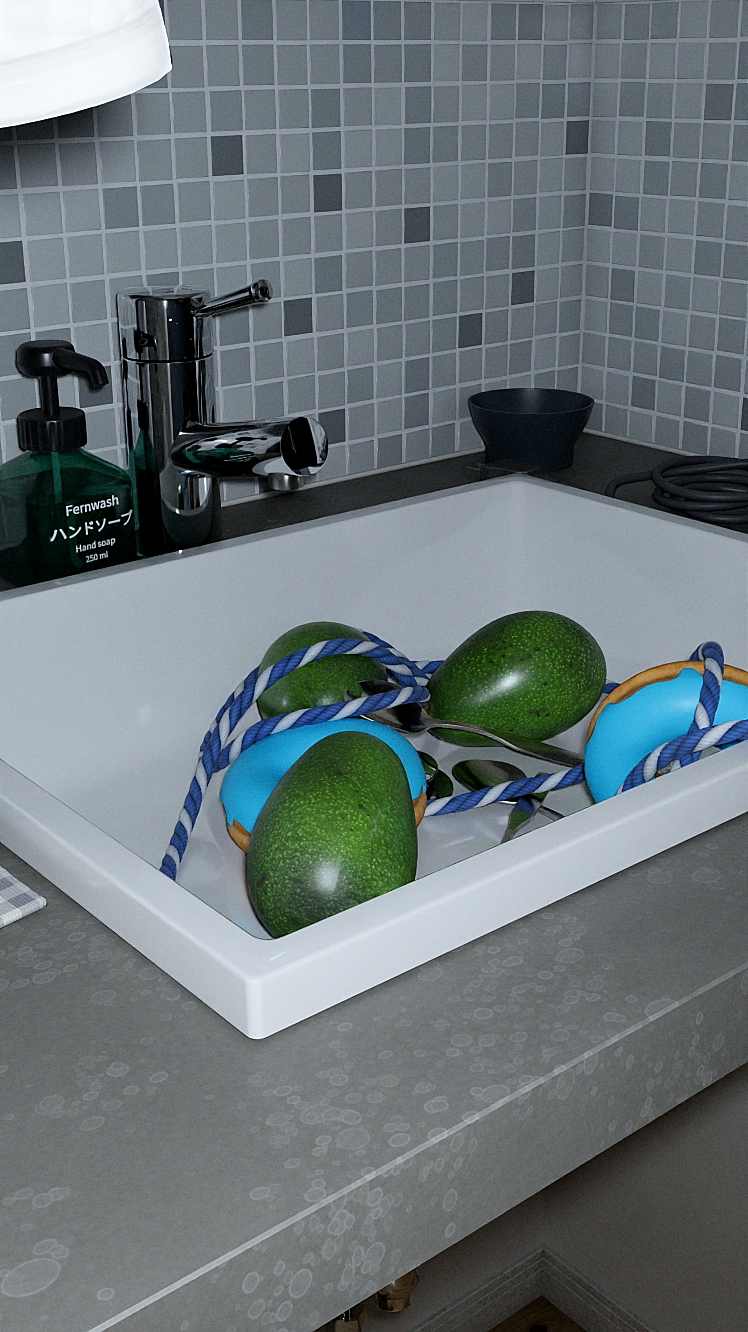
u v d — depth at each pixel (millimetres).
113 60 294
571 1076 438
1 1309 352
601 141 1091
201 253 921
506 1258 1449
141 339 824
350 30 944
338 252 987
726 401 1061
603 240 1111
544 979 476
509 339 1105
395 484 1030
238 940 458
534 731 783
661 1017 460
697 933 501
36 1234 375
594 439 1146
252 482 994
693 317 1065
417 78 987
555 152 1081
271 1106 420
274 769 710
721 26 992
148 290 827
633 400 1126
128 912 489
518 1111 427
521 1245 1460
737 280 1031
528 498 945
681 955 489
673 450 1105
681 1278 1336
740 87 992
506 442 1048
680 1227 1321
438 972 481
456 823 729
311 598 857
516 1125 428
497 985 474
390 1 957
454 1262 1397
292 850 590
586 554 908
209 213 917
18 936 502
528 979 477
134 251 893
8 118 298
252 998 440
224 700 821
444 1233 421
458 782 771
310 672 752
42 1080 431
